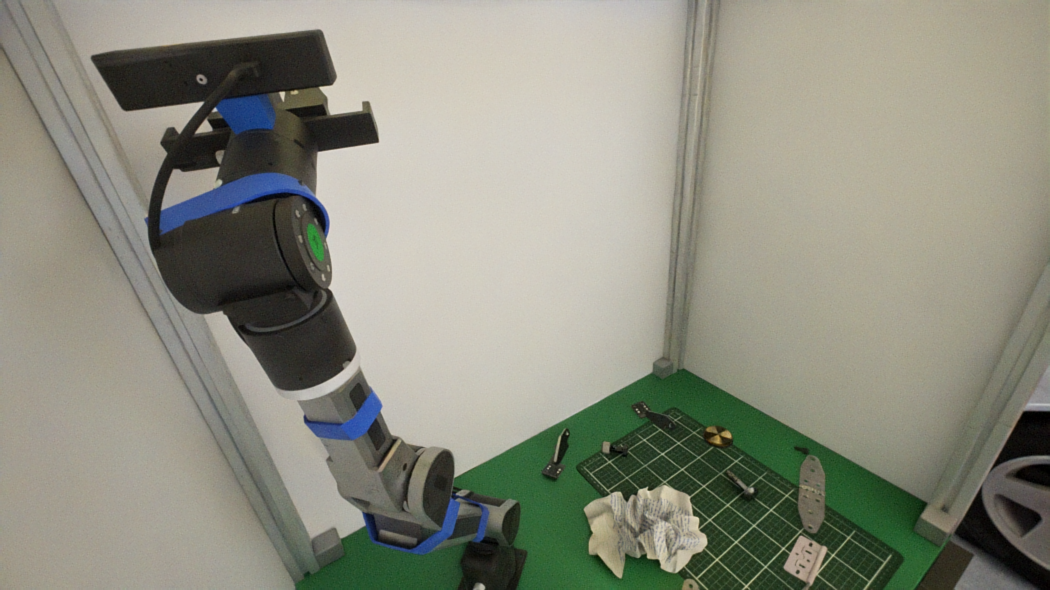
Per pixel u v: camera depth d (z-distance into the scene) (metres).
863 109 0.644
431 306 0.703
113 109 0.431
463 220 0.683
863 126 0.650
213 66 0.255
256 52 0.256
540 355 0.879
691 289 1.028
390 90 0.562
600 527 0.730
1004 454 1.343
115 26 0.413
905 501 0.740
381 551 0.733
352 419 0.309
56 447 0.249
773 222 0.811
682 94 0.846
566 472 0.853
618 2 0.703
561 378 0.939
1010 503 1.421
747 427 0.924
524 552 0.707
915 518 0.711
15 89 0.355
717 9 0.774
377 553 0.730
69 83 0.383
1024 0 0.489
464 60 0.601
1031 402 1.244
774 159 0.775
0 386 0.223
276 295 0.237
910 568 0.642
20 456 0.220
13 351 0.242
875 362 0.736
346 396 0.301
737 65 0.779
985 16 0.517
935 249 0.623
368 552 0.733
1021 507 1.434
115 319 0.387
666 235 0.970
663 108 0.836
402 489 0.367
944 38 0.551
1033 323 0.534
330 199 0.567
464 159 0.649
